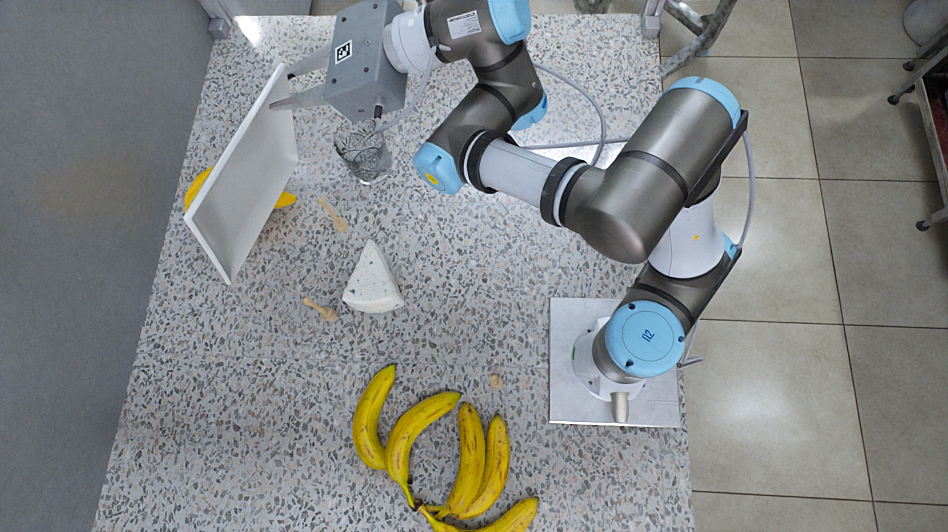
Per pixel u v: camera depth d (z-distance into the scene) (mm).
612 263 836
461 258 852
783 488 1458
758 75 1885
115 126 774
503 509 731
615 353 579
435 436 766
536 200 477
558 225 481
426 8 517
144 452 780
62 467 697
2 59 600
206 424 788
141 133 828
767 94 1858
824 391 1533
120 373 797
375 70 532
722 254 582
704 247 564
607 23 985
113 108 769
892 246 1660
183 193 916
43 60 653
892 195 1714
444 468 752
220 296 852
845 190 1728
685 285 603
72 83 697
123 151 791
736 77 1887
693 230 529
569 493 733
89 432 741
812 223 1698
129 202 807
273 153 748
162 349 829
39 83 648
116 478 770
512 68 534
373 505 741
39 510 664
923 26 1839
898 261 1644
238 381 807
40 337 659
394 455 716
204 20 986
